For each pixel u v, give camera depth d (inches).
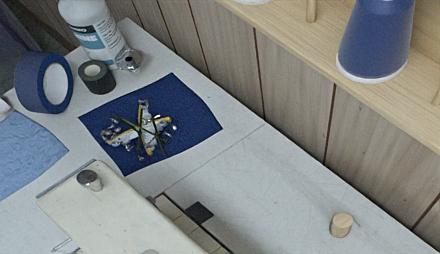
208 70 40.00
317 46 20.15
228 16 30.08
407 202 32.40
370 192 35.51
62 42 75.27
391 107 19.02
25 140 37.04
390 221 32.25
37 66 33.19
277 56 29.56
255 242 32.84
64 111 37.43
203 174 34.67
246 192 33.93
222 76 38.65
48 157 36.39
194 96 36.52
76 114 37.23
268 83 33.50
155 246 22.08
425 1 17.41
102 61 36.92
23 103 34.65
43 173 36.09
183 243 21.96
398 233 31.96
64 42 74.10
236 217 33.49
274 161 34.36
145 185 34.92
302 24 20.54
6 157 36.80
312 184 33.57
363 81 19.34
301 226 32.81
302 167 34.00
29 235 34.79
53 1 59.50
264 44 29.56
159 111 36.49
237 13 21.34
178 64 37.52
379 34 16.99
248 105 39.51
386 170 30.97
